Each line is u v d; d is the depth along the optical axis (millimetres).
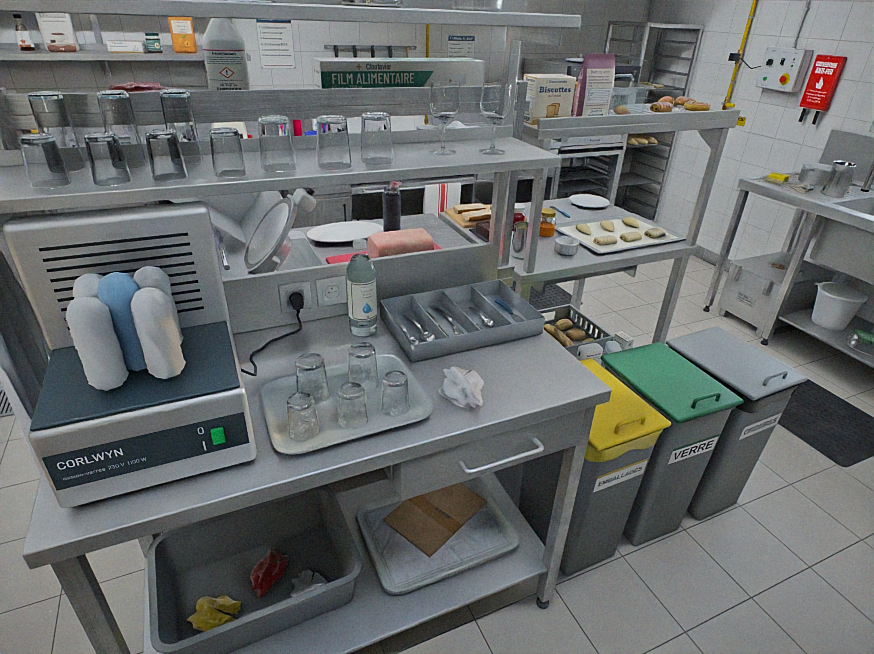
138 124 1215
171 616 1462
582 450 1429
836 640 1726
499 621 1738
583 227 2224
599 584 1864
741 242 4051
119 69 3191
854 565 1967
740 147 3920
